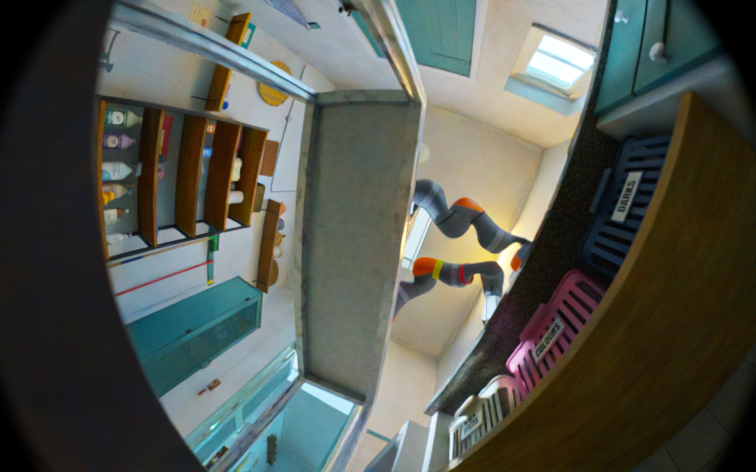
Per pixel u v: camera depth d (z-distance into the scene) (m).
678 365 0.222
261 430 0.676
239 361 2.127
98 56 0.052
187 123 1.238
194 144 1.252
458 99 1.929
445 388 0.753
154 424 0.118
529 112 1.524
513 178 2.383
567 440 0.335
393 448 0.821
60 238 0.062
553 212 0.516
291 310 3.231
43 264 0.054
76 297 0.072
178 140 1.285
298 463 5.725
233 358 2.126
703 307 0.190
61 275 0.063
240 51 0.338
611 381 0.281
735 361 0.156
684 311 0.209
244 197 1.956
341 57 1.747
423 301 3.122
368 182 0.681
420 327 3.235
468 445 0.516
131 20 0.145
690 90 0.136
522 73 1.241
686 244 0.194
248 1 0.954
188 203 1.401
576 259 0.519
